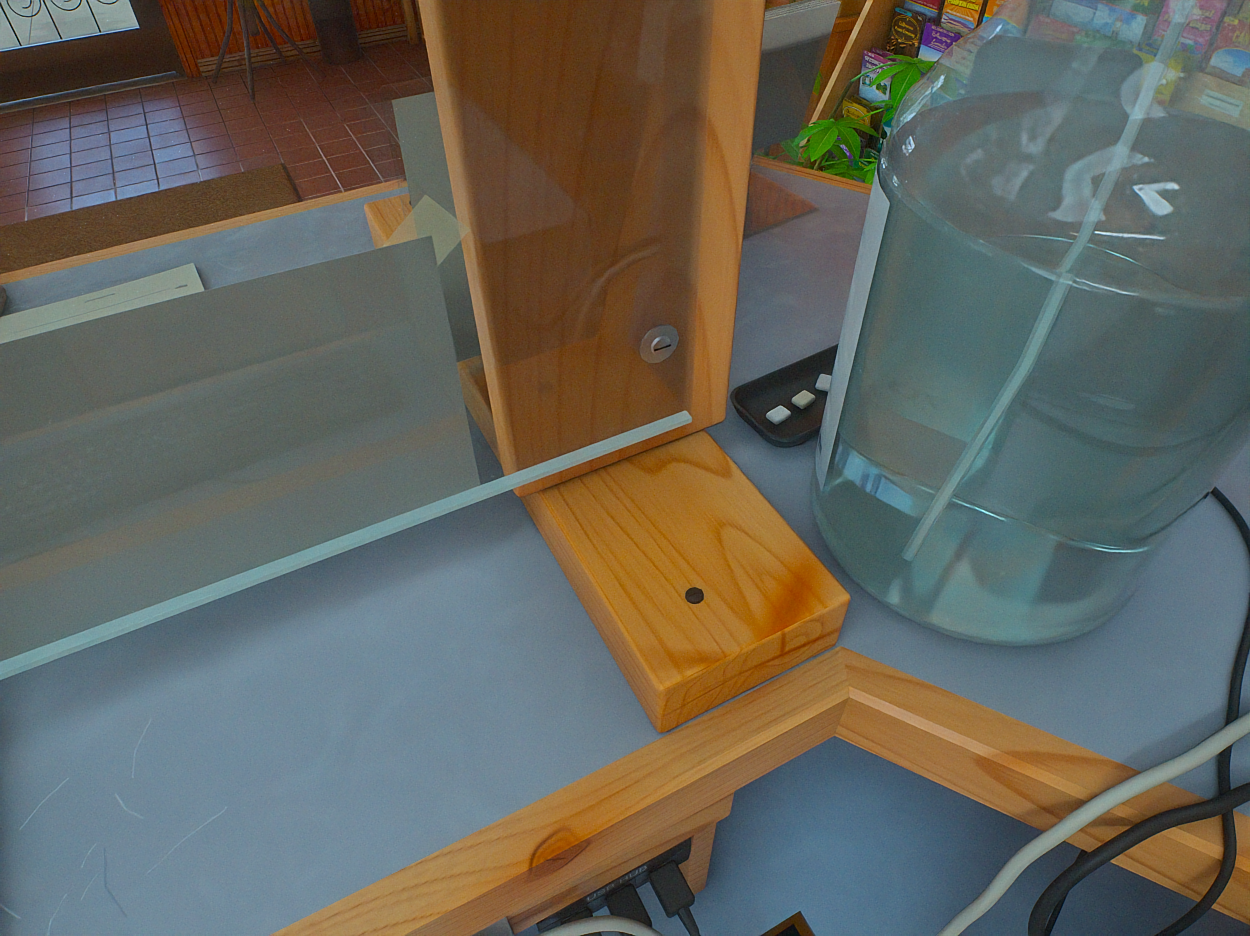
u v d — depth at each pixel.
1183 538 0.377
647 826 0.310
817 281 0.541
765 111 0.550
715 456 0.368
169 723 0.318
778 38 0.504
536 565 0.372
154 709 0.322
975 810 0.576
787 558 0.325
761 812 0.579
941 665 0.331
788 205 0.619
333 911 0.268
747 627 0.302
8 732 0.316
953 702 0.319
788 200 0.625
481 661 0.336
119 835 0.287
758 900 0.537
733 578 0.318
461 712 0.320
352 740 0.312
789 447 0.426
